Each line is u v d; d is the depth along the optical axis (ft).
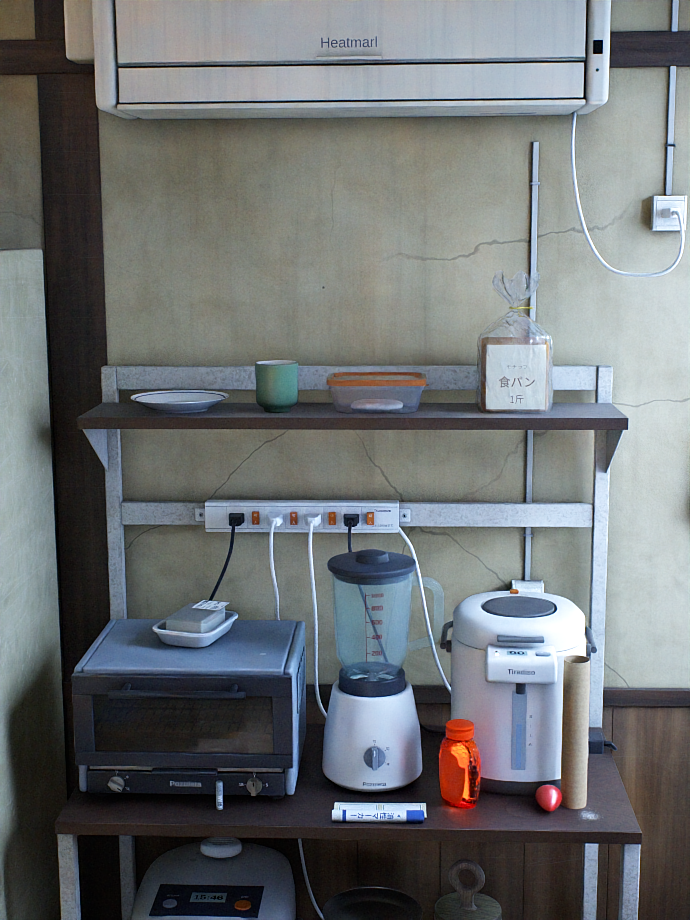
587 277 7.704
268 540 8.081
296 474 7.999
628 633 8.068
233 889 7.383
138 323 7.886
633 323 7.737
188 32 6.914
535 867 8.369
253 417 7.140
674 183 7.585
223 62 6.965
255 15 6.882
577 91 6.870
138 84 6.977
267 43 6.904
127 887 8.330
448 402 7.875
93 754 6.893
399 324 7.808
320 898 8.481
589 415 7.133
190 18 6.901
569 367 7.630
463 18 6.832
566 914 8.414
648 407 7.819
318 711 8.259
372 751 6.928
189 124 7.666
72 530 8.115
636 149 7.563
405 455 7.945
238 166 7.694
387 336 7.824
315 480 8.000
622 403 7.823
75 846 6.854
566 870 8.362
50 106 7.671
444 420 7.088
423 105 6.912
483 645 6.938
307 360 7.874
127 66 7.000
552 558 8.010
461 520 7.821
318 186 7.691
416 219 7.695
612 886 8.365
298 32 6.886
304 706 7.604
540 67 6.858
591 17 6.799
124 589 8.026
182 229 7.775
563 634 6.900
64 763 8.172
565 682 6.790
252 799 7.010
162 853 8.482
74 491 8.071
